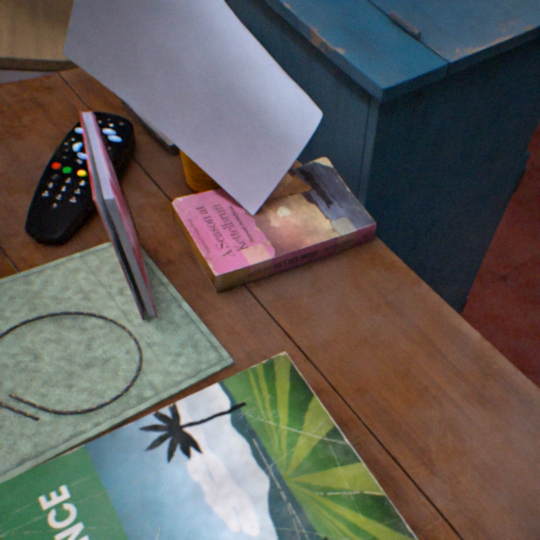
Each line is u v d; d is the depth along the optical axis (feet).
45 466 1.366
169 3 1.621
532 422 1.739
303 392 1.557
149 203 2.104
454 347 1.875
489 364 1.850
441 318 1.942
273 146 1.821
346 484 1.424
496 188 3.033
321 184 2.129
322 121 2.300
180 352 1.732
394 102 2.016
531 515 1.568
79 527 1.303
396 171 2.318
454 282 3.630
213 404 1.502
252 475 1.411
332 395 1.717
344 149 2.268
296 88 1.784
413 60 2.009
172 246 1.997
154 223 2.049
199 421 1.471
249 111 1.765
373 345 1.844
